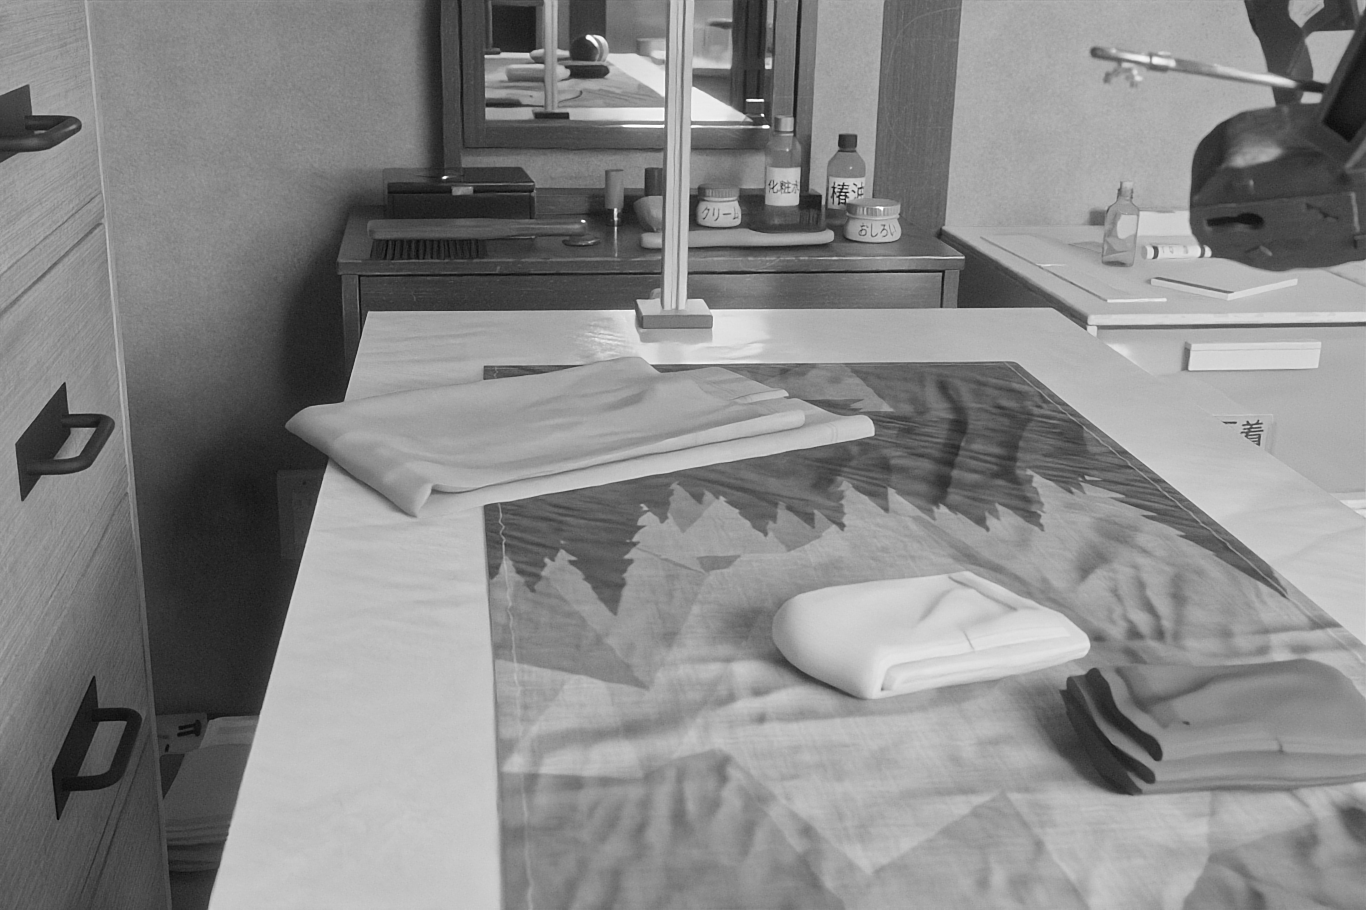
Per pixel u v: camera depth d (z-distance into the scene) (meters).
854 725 0.679
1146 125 2.205
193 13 1.988
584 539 0.876
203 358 2.123
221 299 2.102
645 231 1.949
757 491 0.957
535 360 1.235
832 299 1.851
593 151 2.110
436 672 0.720
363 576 0.823
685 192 1.325
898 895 0.560
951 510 0.933
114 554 1.148
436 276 1.779
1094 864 0.581
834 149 2.155
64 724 0.987
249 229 2.079
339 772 0.634
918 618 0.716
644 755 0.650
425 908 0.548
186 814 1.534
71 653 1.010
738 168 2.144
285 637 0.751
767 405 1.114
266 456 2.177
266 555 2.221
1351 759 0.619
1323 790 0.636
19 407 0.900
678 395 1.110
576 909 0.548
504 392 1.110
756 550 0.867
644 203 1.903
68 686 0.999
